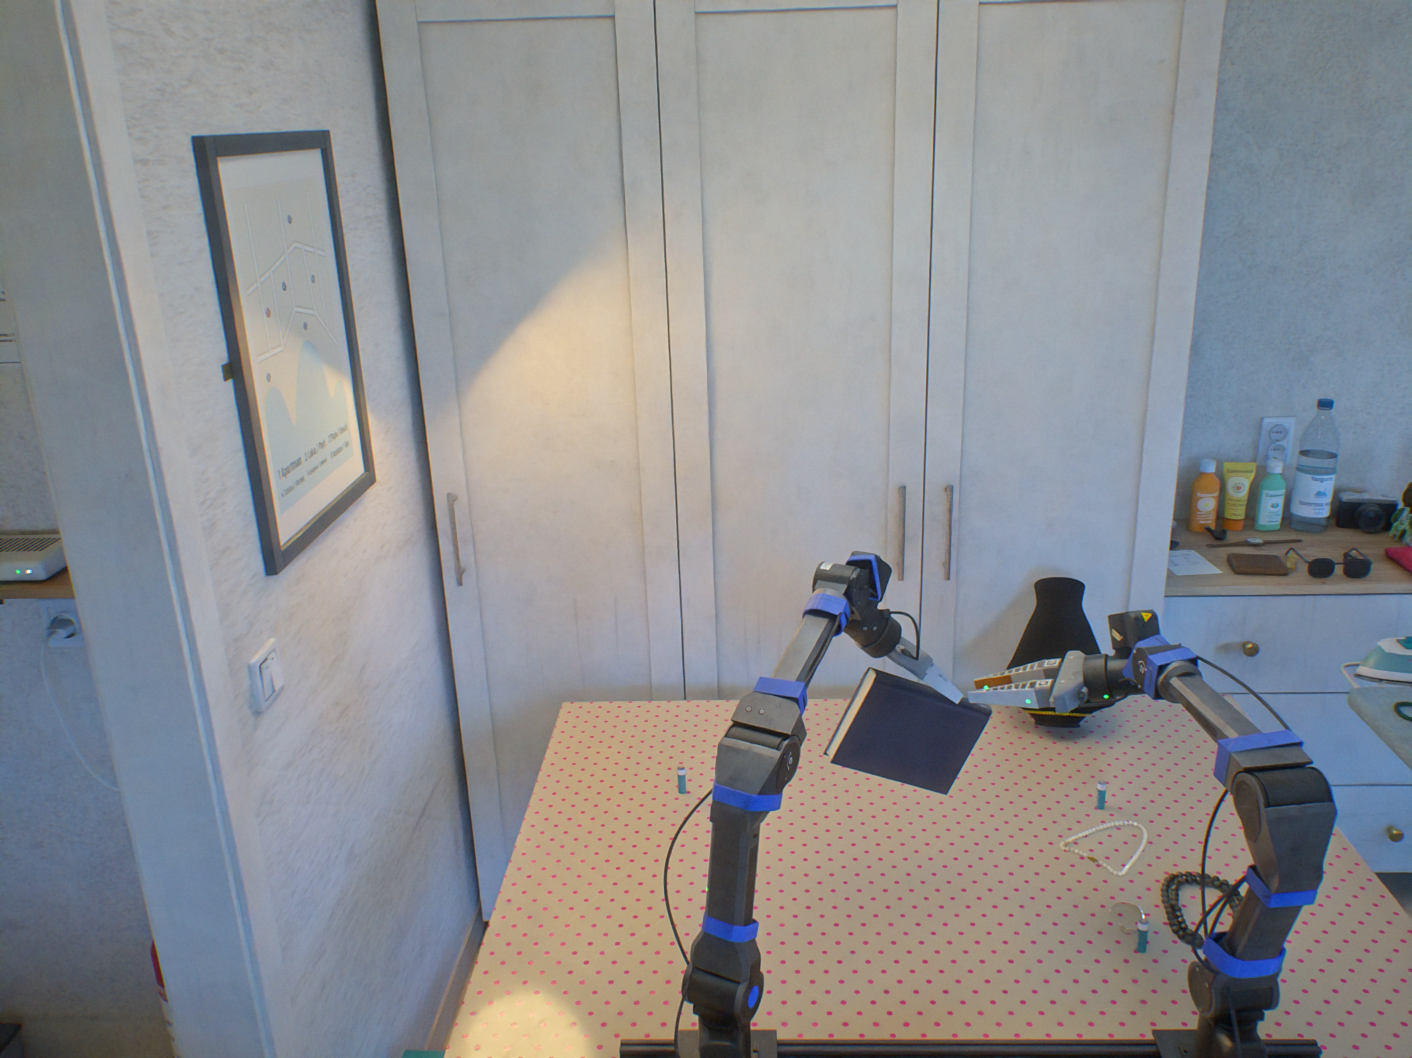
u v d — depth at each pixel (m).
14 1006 2.055
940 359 2.267
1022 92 2.109
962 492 2.362
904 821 1.983
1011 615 2.447
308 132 1.815
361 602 2.066
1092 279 2.213
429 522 2.477
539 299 2.266
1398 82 2.623
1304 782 1.237
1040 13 2.065
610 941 1.717
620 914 1.774
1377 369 2.837
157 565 1.412
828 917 1.754
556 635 2.503
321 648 1.882
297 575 1.792
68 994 2.041
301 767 1.796
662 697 2.533
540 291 2.261
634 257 2.224
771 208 2.193
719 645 2.496
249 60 1.653
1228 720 1.341
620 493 2.391
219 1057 1.662
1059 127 2.126
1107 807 2.005
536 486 2.393
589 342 2.290
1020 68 2.096
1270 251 2.755
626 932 1.735
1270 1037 1.505
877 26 2.082
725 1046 1.373
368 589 2.102
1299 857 1.229
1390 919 1.713
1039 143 2.136
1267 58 2.617
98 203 1.277
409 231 2.224
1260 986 1.355
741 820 1.351
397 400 2.279
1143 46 2.076
